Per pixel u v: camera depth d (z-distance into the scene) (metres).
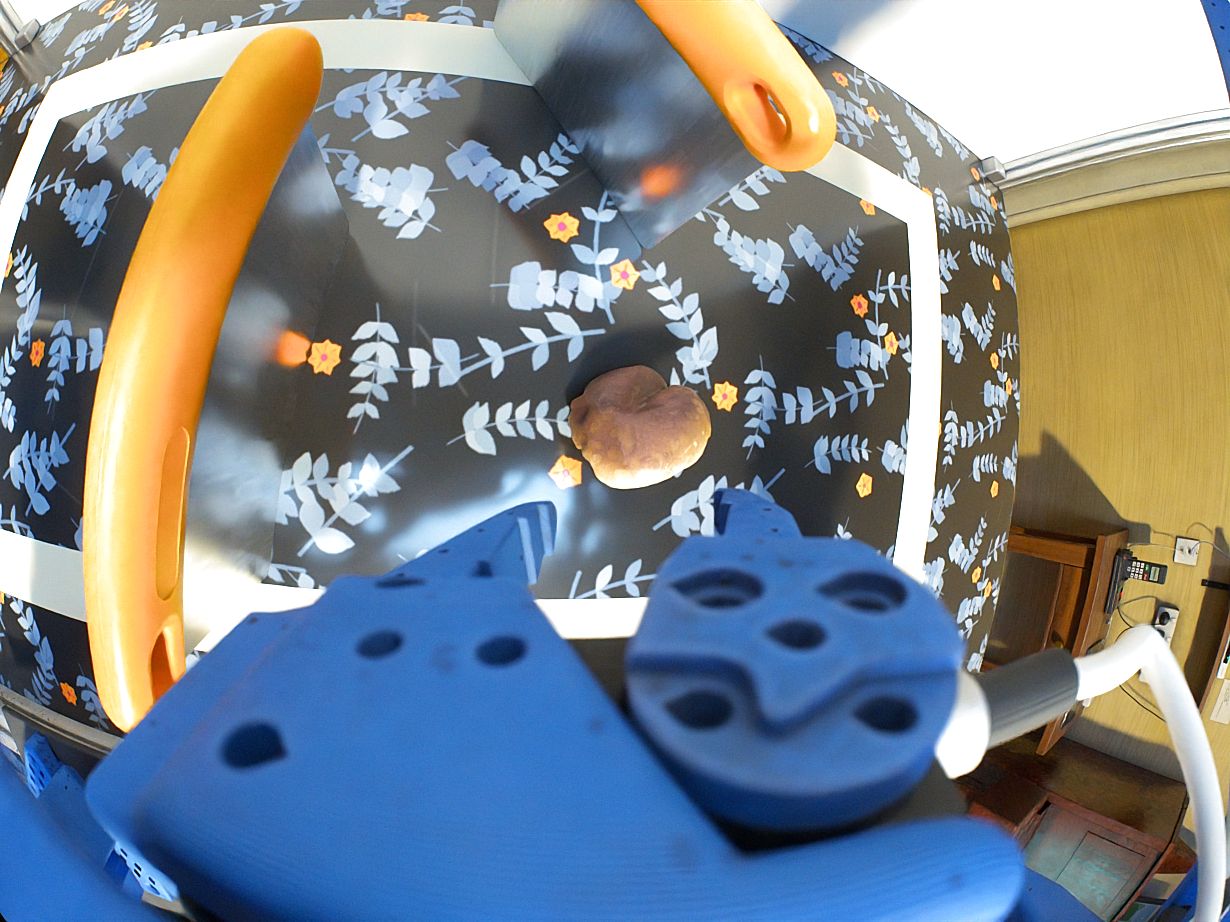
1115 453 1.007
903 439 0.289
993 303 0.333
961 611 0.336
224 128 0.055
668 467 0.180
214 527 0.108
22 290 0.097
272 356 0.131
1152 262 0.808
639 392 0.195
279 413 0.152
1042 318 1.271
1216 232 0.527
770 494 0.251
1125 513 0.956
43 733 0.080
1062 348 1.201
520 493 0.206
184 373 0.067
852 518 0.275
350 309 0.175
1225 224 0.481
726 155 0.140
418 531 0.191
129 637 0.055
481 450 0.199
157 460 0.062
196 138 0.052
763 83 0.102
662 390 0.203
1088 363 1.103
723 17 0.093
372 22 0.159
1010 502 0.356
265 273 0.107
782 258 0.247
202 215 0.058
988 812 0.762
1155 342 0.845
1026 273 1.316
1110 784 0.649
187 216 0.055
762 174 0.240
